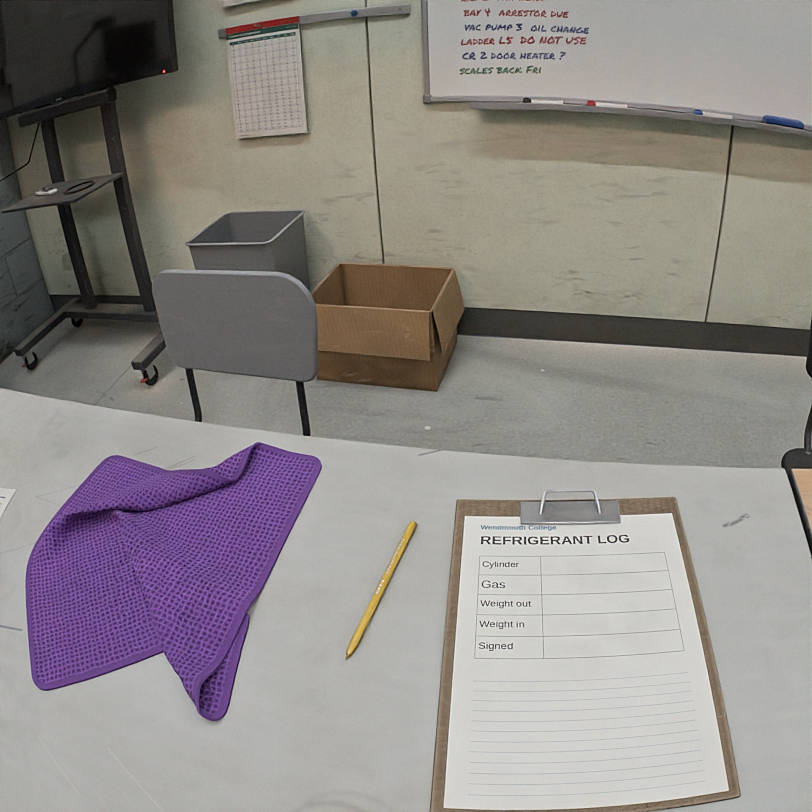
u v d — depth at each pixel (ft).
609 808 1.091
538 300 7.196
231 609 1.545
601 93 5.758
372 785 1.156
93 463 2.083
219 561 1.724
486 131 6.184
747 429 5.942
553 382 6.719
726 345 7.186
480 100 5.943
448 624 1.574
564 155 6.220
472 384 6.702
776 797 1.054
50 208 7.289
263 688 1.366
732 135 5.828
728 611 1.575
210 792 1.073
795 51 5.144
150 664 1.372
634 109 5.573
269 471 2.095
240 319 3.301
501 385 6.682
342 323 6.244
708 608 1.592
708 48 5.317
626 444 5.819
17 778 0.922
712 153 5.958
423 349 6.194
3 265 7.005
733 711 1.293
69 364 7.082
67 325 8.063
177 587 1.574
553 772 1.183
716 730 1.240
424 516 1.943
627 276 6.877
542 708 1.341
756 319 6.927
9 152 6.723
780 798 1.049
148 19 5.022
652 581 1.678
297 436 2.280
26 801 0.873
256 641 1.495
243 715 1.286
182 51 5.925
